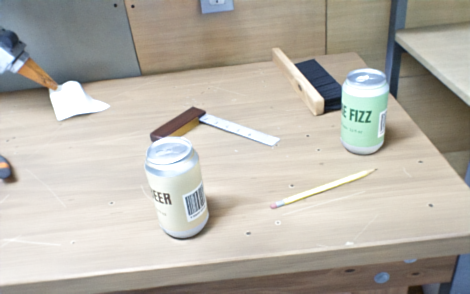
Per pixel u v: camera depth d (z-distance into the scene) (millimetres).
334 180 617
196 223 535
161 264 515
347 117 638
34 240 575
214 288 583
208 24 991
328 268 572
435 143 1198
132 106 897
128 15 971
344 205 570
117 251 541
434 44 909
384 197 575
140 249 540
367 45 1036
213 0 908
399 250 516
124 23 980
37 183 690
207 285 579
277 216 565
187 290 582
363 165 640
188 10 971
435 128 1172
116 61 1027
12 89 1054
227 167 673
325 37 1032
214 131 773
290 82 901
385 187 592
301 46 1029
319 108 772
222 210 587
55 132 833
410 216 540
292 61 1015
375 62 1060
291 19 993
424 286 1263
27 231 592
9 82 1044
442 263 577
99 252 543
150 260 522
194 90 933
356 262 524
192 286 578
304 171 643
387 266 575
